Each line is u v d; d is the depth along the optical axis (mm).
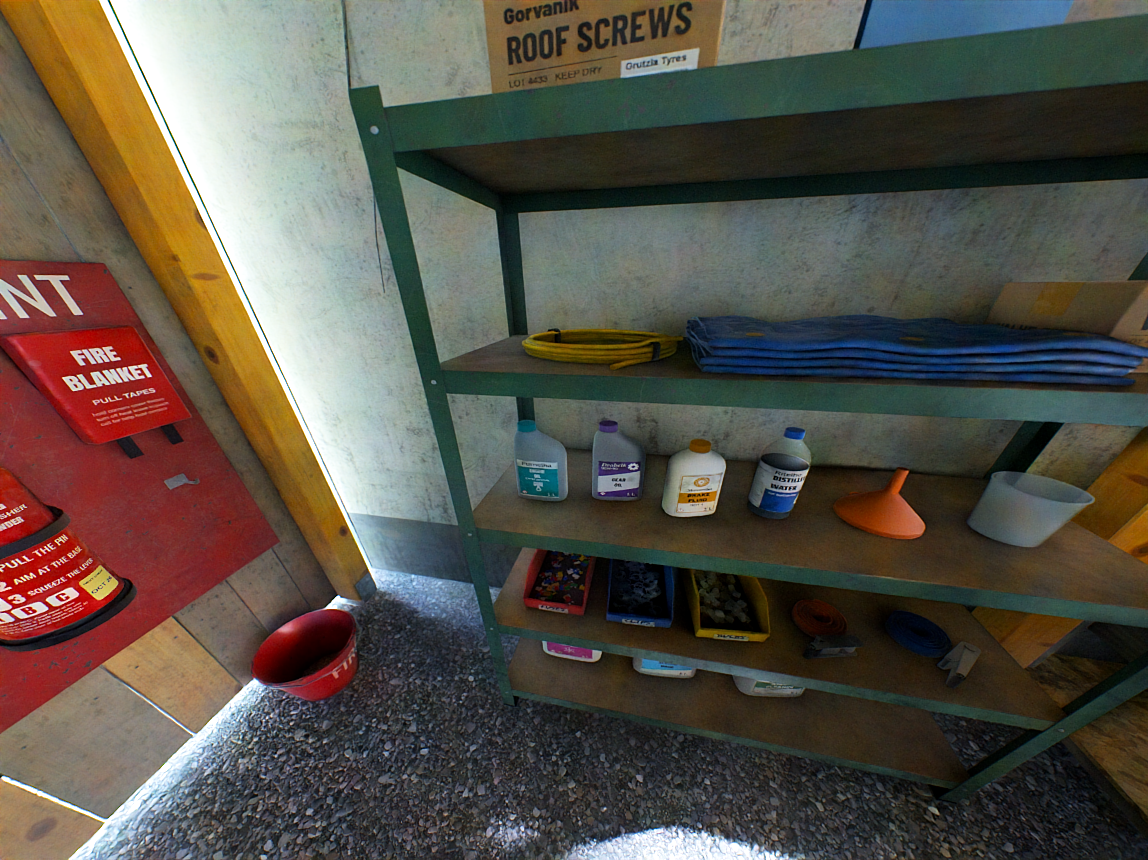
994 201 655
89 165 754
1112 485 743
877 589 609
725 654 824
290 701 1170
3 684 700
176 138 878
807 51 606
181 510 949
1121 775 838
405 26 689
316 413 1260
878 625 887
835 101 326
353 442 1298
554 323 930
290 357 1156
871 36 410
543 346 611
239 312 959
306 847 865
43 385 693
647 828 886
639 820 895
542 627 895
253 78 782
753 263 777
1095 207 634
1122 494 726
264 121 821
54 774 788
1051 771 972
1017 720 709
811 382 458
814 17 586
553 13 408
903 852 840
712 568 659
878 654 819
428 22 680
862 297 770
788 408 479
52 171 710
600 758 1014
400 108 393
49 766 780
